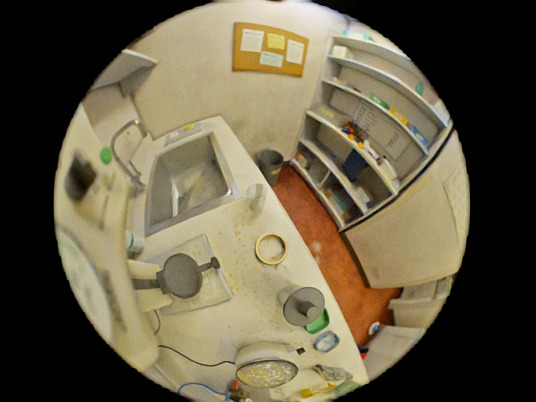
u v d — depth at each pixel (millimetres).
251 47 305
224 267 284
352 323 666
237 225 345
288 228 351
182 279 194
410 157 407
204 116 702
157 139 611
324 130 1244
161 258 243
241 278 274
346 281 982
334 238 1249
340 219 1245
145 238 286
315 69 549
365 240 904
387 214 621
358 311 745
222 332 184
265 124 1025
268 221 359
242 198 392
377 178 849
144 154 476
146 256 256
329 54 347
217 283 237
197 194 618
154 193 403
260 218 362
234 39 211
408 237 420
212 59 322
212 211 362
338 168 1129
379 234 728
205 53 256
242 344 168
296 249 321
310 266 297
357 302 818
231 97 661
